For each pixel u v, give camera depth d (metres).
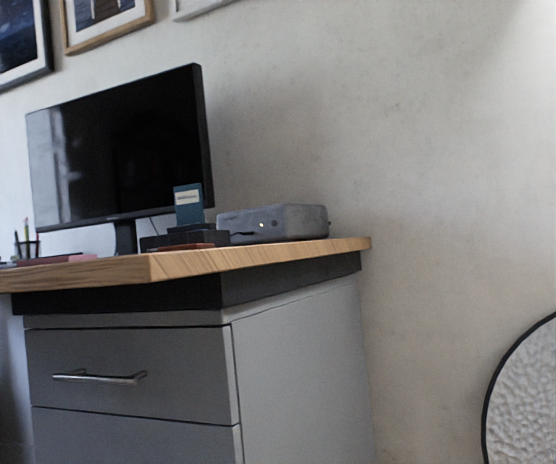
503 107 1.020
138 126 1.270
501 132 1.023
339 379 0.966
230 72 1.342
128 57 1.520
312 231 1.058
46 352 0.809
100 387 0.750
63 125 1.387
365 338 1.178
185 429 0.672
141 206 1.272
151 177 1.255
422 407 1.117
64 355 0.788
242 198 1.334
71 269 0.539
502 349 1.034
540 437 0.943
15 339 1.830
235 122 1.338
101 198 1.331
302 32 1.235
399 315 1.137
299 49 1.240
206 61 1.379
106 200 1.323
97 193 1.337
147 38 1.481
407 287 1.126
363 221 1.172
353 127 1.178
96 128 1.333
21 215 1.793
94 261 0.522
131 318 0.715
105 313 0.742
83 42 1.563
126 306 0.706
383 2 1.134
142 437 0.711
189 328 0.665
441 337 1.093
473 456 1.067
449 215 1.077
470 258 1.059
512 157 1.015
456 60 1.062
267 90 1.288
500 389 0.993
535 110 0.992
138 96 1.268
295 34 1.244
